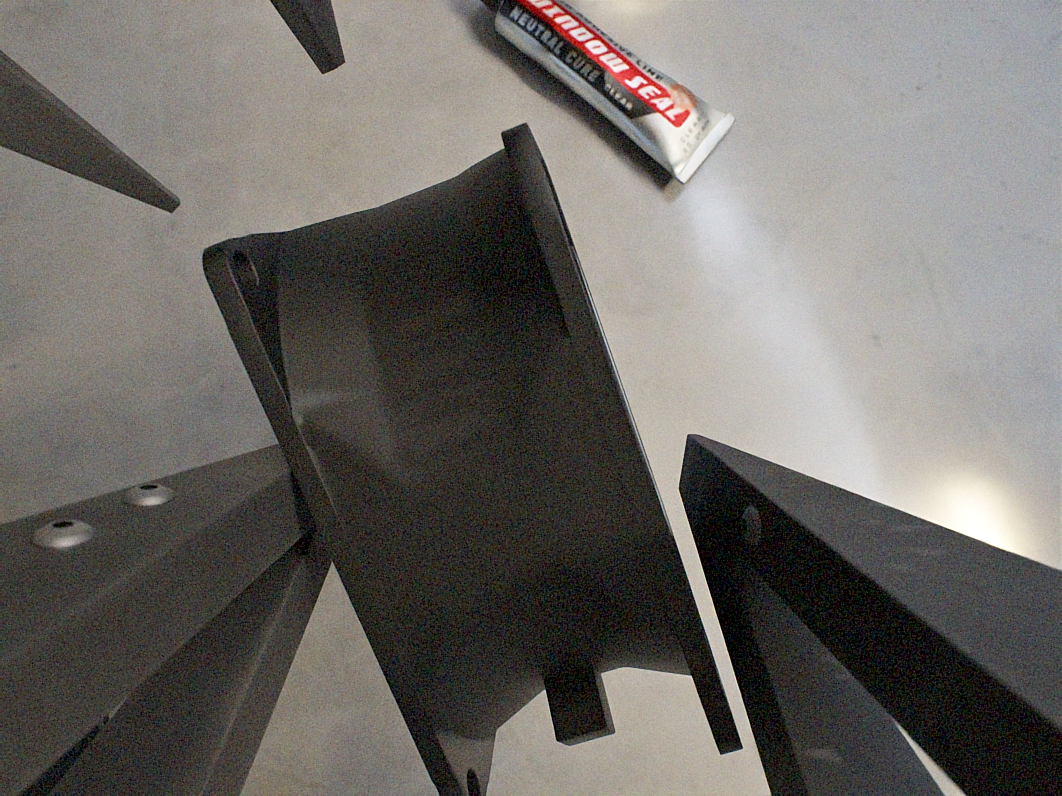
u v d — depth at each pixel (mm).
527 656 95
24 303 285
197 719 77
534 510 85
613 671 272
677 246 300
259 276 87
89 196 293
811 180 307
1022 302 302
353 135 302
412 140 302
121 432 278
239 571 75
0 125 76
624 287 296
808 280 300
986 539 286
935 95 316
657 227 301
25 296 285
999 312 301
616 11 316
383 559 87
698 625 87
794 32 318
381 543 87
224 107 301
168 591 63
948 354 297
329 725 265
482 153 303
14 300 285
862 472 288
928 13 322
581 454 83
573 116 307
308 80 305
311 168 299
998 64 320
